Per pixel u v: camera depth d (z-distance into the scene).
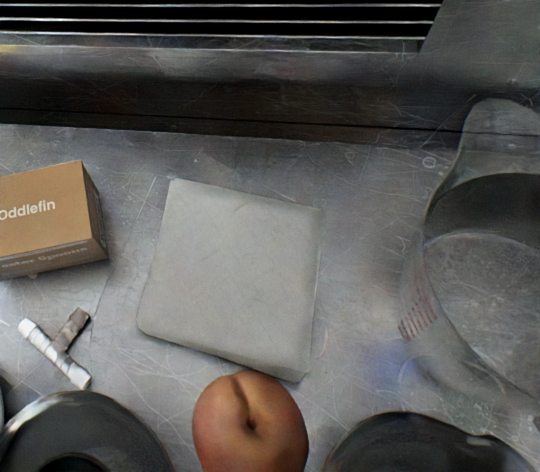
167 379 0.512
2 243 0.518
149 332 0.514
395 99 0.573
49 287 0.568
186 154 0.604
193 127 0.691
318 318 0.512
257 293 0.492
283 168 0.578
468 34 0.470
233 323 0.486
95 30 0.536
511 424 0.457
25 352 0.545
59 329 0.548
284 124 0.651
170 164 0.602
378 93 0.568
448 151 0.557
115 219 0.586
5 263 0.532
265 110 0.630
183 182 0.550
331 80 0.555
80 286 0.562
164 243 0.524
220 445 0.418
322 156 0.577
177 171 0.597
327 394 0.486
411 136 0.631
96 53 0.539
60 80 0.640
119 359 0.527
